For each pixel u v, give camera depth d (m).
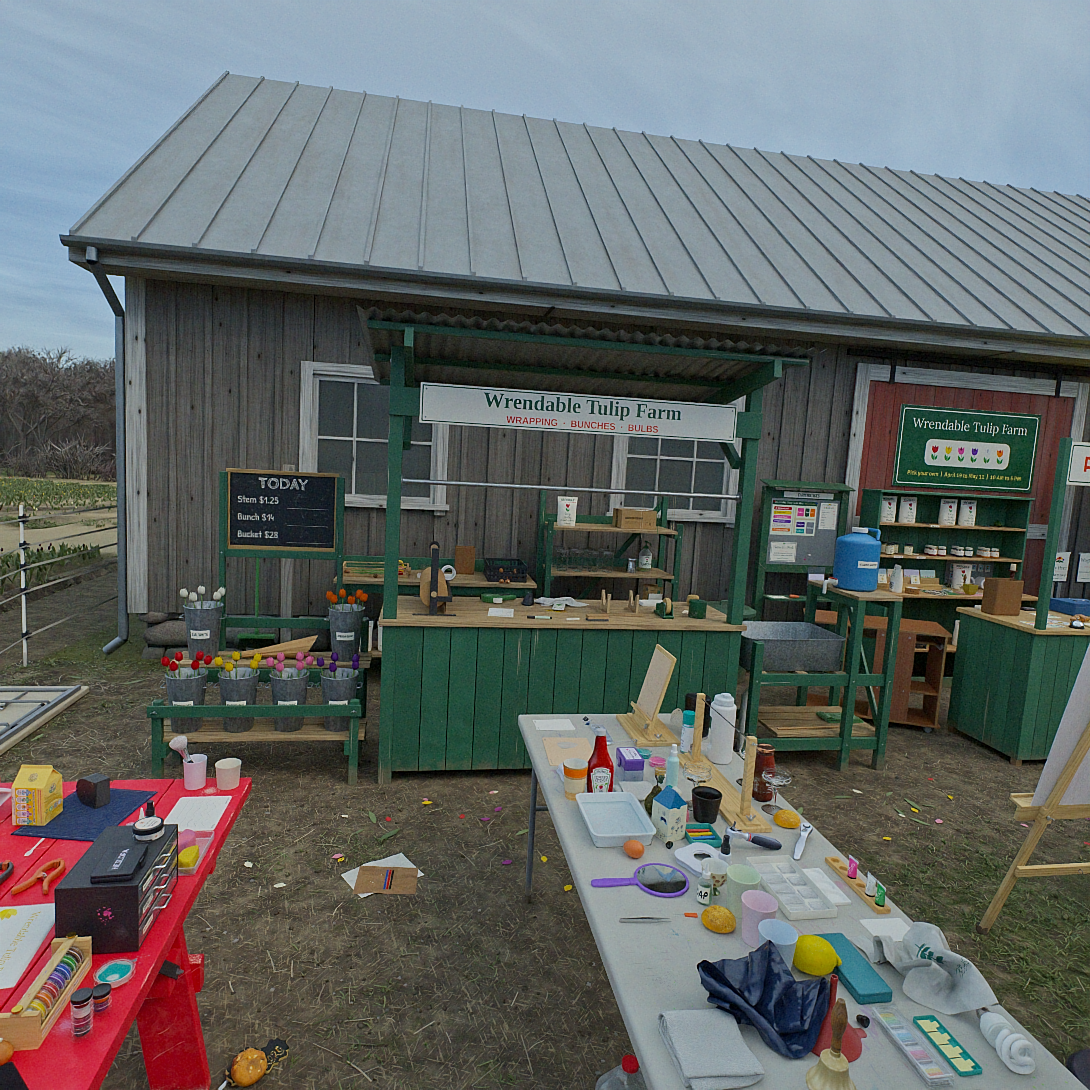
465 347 3.629
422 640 3.695
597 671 3.882
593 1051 2.122
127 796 2.006
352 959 2.448
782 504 6.106
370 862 3.008
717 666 4.002
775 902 1.545
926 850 3.392
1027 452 6.736
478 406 3.579
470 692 3.773
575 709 3.887
